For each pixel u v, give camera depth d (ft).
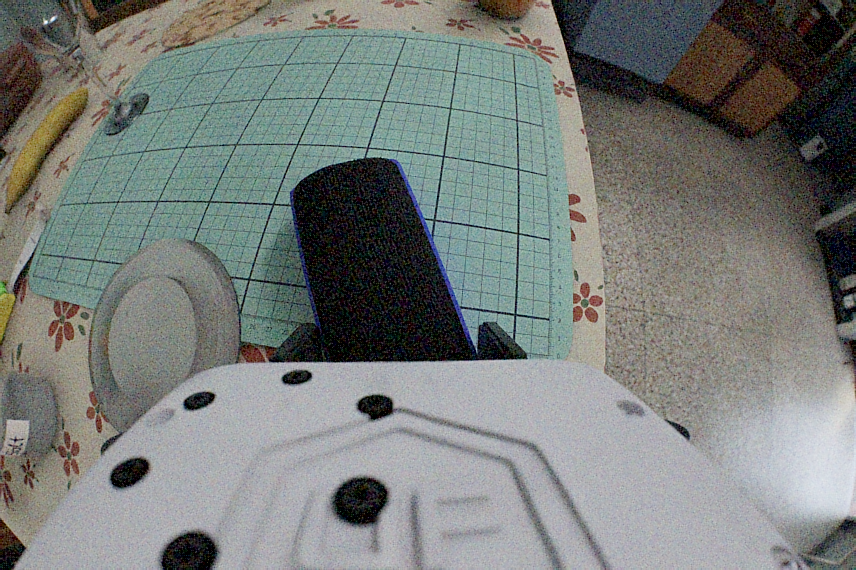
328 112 0.612
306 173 0.565
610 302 3.257
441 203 0.565
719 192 3.968
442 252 0.540
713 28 2.625
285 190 0.553
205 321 0.468
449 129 0.616
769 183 4.334
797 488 2.745
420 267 0.408
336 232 0.397
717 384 3.104
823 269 3.970
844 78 2.494
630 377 3.055
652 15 2.623
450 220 0.557
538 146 0.622
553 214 0.578
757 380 3.161
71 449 0.388
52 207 0.521
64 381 0.422
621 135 4.004
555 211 0.580
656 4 2.441
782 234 3.977
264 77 0.641
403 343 0.368
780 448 2.917
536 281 0.539
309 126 0.598
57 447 0.381
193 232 0.520
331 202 0.405
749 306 3.447
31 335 0.432
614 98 4.263
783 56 2.294
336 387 0.168
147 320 0.453
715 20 2.486
